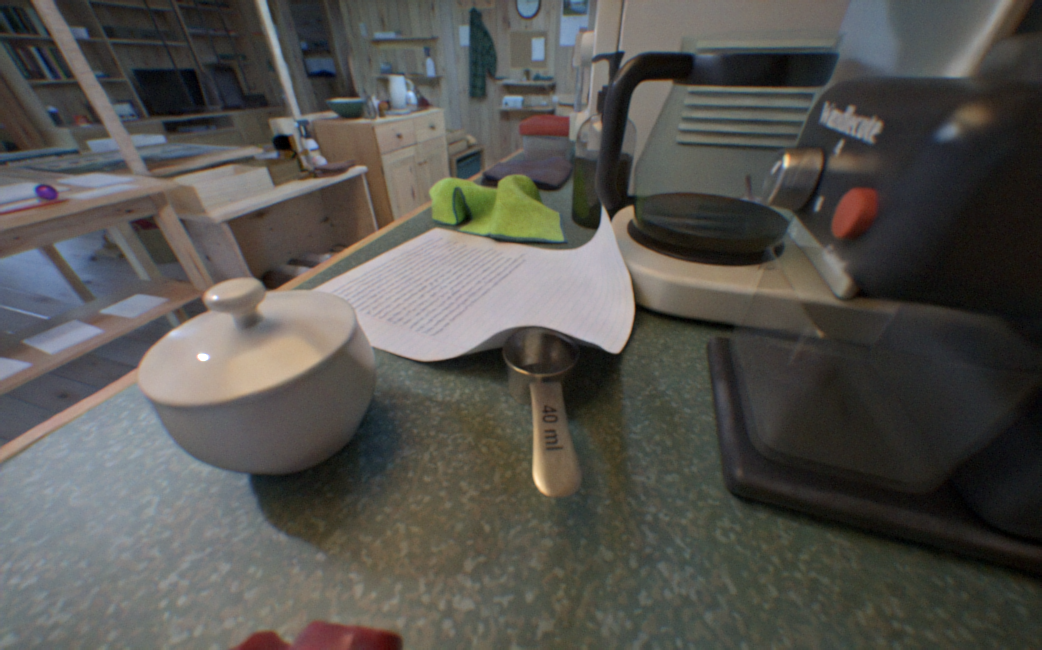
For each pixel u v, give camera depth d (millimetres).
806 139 162
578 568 151
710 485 181
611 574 149
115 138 1347
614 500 174
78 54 1226
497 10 3896
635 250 314
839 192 126
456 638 132
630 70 248
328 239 2374
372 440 202
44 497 175
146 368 151
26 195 1076
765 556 154
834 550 156
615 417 216
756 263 290
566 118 844
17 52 3099
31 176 1448
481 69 4124
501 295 330
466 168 3338
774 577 148
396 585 146
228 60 4689
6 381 1024
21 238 991
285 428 153
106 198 1106
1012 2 160
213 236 1487
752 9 399
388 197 2352
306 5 6977
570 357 232
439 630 134
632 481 182
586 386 237
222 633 133
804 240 308
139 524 165
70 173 1467
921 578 148
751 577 148
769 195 154
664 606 140
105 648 130
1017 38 112
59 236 1056
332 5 6190
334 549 156
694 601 141
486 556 154
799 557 154
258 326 163
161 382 143
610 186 290
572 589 145
